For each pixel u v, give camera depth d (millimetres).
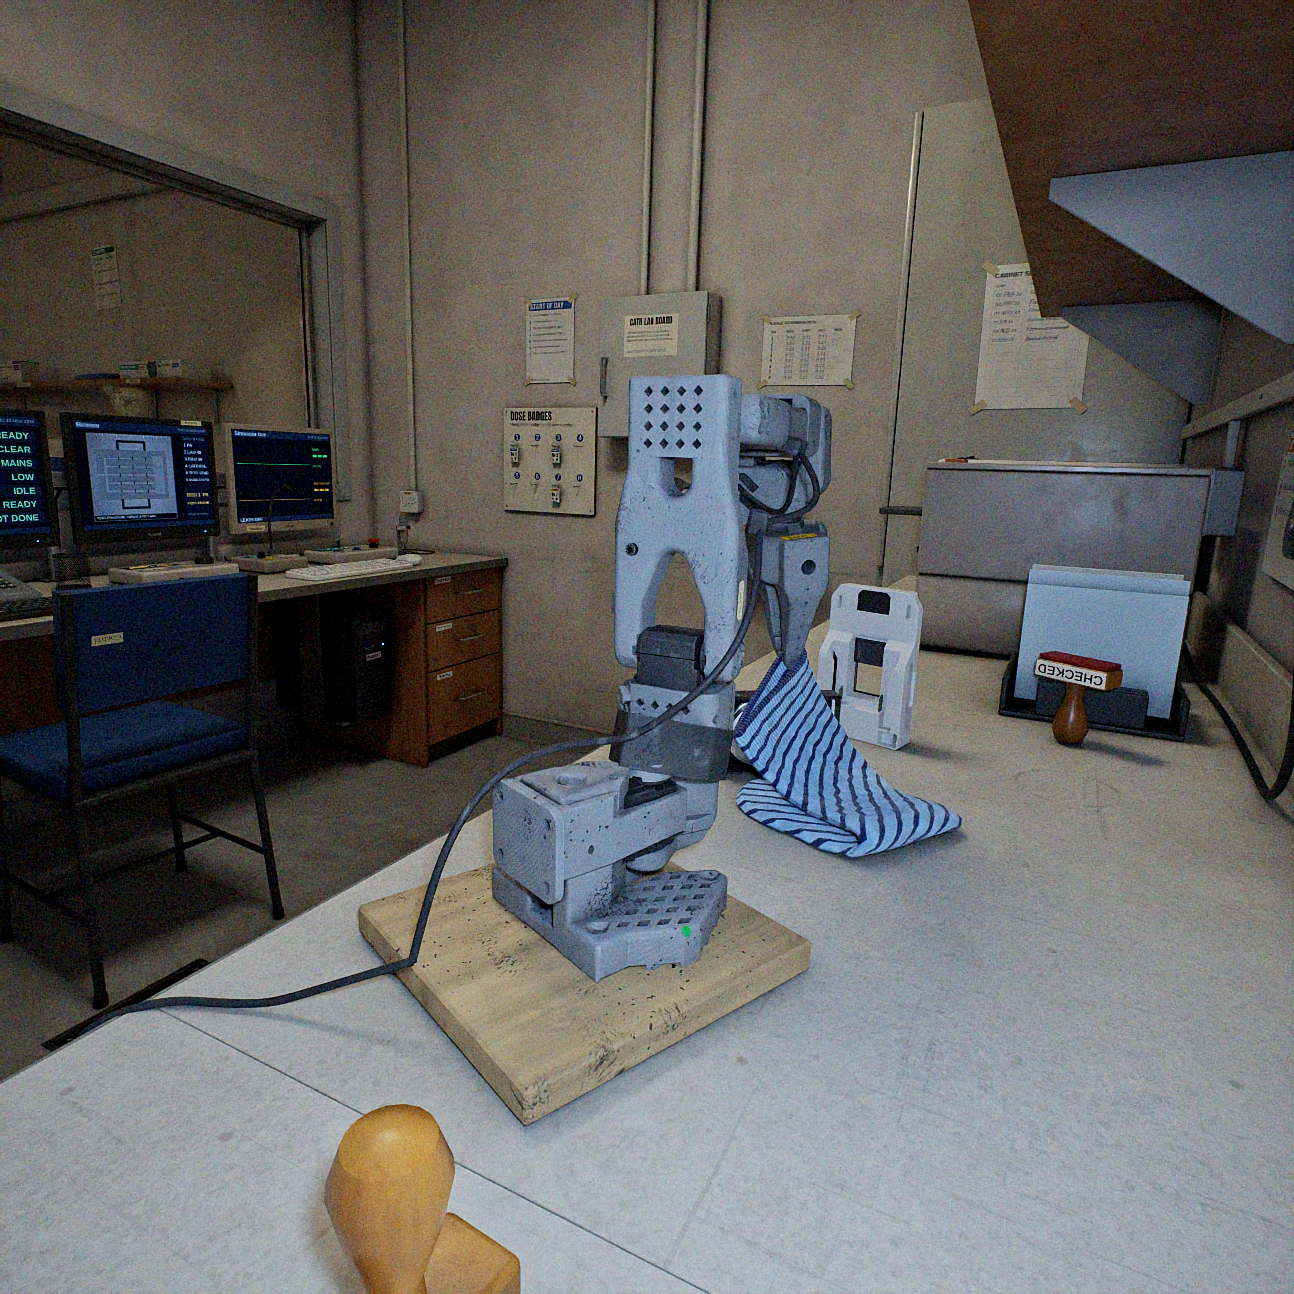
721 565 377
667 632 401
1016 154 782
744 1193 260
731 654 364
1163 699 747
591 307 2945
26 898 2095
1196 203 790
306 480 3033
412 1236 179
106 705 1649
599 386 2847
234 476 2774
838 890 450
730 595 380
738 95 2588
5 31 2223
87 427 2346
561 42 2831
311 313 3292
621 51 2739
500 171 3024
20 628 1779
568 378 3032
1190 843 522
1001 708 789
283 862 2320
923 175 1797
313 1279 229
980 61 2274
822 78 2467
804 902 436
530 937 369
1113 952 399
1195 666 1026
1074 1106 300
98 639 1604
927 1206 257
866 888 453
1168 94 652
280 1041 321
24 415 2204
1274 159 758
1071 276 1246
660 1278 232
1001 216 1742
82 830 1647
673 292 2794
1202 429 1307
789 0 2473
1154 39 571
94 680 1620
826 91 2468
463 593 3064
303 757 3133
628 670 3126
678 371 2704
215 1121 282
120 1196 252
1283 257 767
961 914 429
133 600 1647
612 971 340
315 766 3046
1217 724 782
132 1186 256
